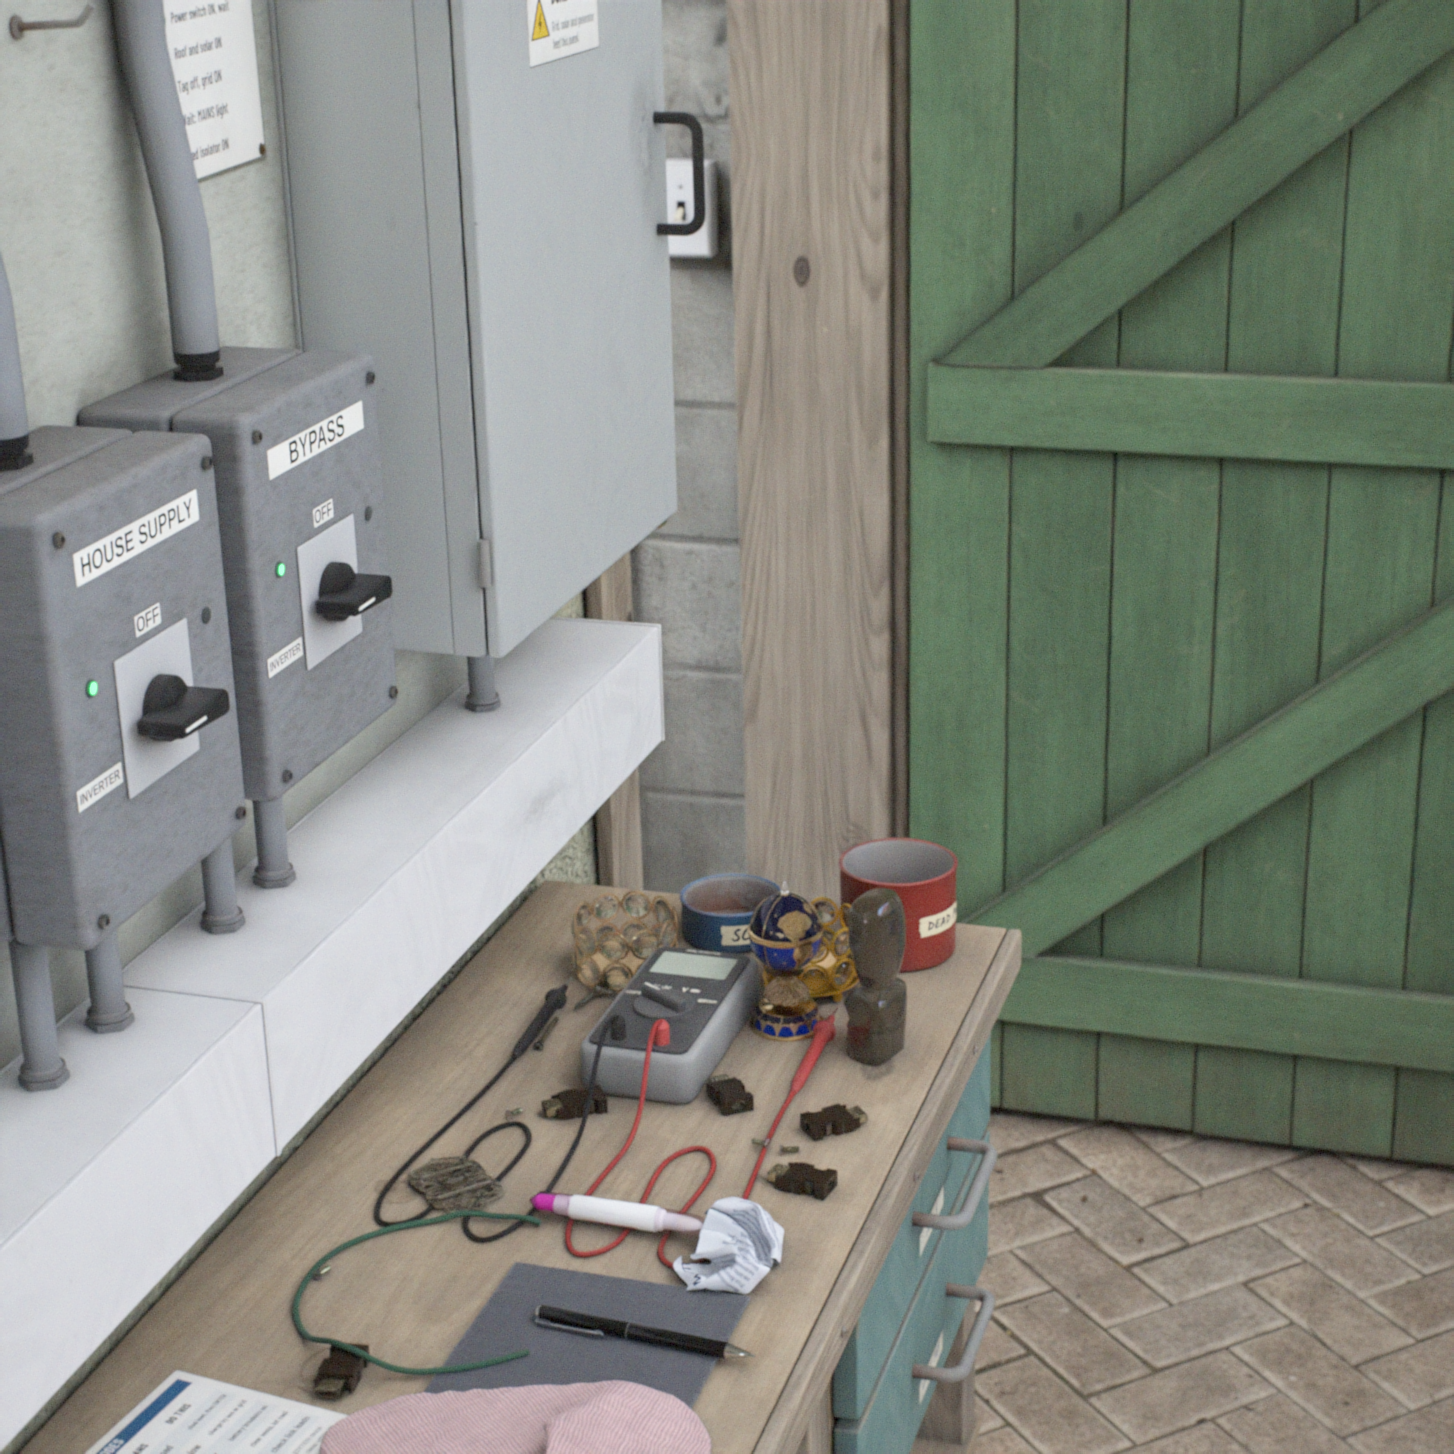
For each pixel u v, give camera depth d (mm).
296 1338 1549
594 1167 1730
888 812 3429
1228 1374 2962
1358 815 3229
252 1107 1441
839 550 3321
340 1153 1756
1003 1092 3512
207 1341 1548
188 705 1286
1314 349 3049
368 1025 1582
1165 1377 2959
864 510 3292
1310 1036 3326
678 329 3433
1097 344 3124
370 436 1515
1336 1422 2872
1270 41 2946
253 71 1547
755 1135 1766
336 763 1741
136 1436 1458
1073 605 3246
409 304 1601
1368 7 2903
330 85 1567
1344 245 3144
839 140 3139
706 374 3443
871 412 3245
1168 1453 2826
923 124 3095
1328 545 3124
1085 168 3056
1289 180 2992
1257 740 3211
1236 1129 3427
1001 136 3073
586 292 1757
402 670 1833
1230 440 3094
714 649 3578
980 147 3085
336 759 1741
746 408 3292
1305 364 3059
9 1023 1379
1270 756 3214
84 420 1390
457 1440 1439
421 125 1558
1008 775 3351
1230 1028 3356
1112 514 3193
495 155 1586
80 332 1390
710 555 3532
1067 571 3233
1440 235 2963
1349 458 3059
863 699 3382
